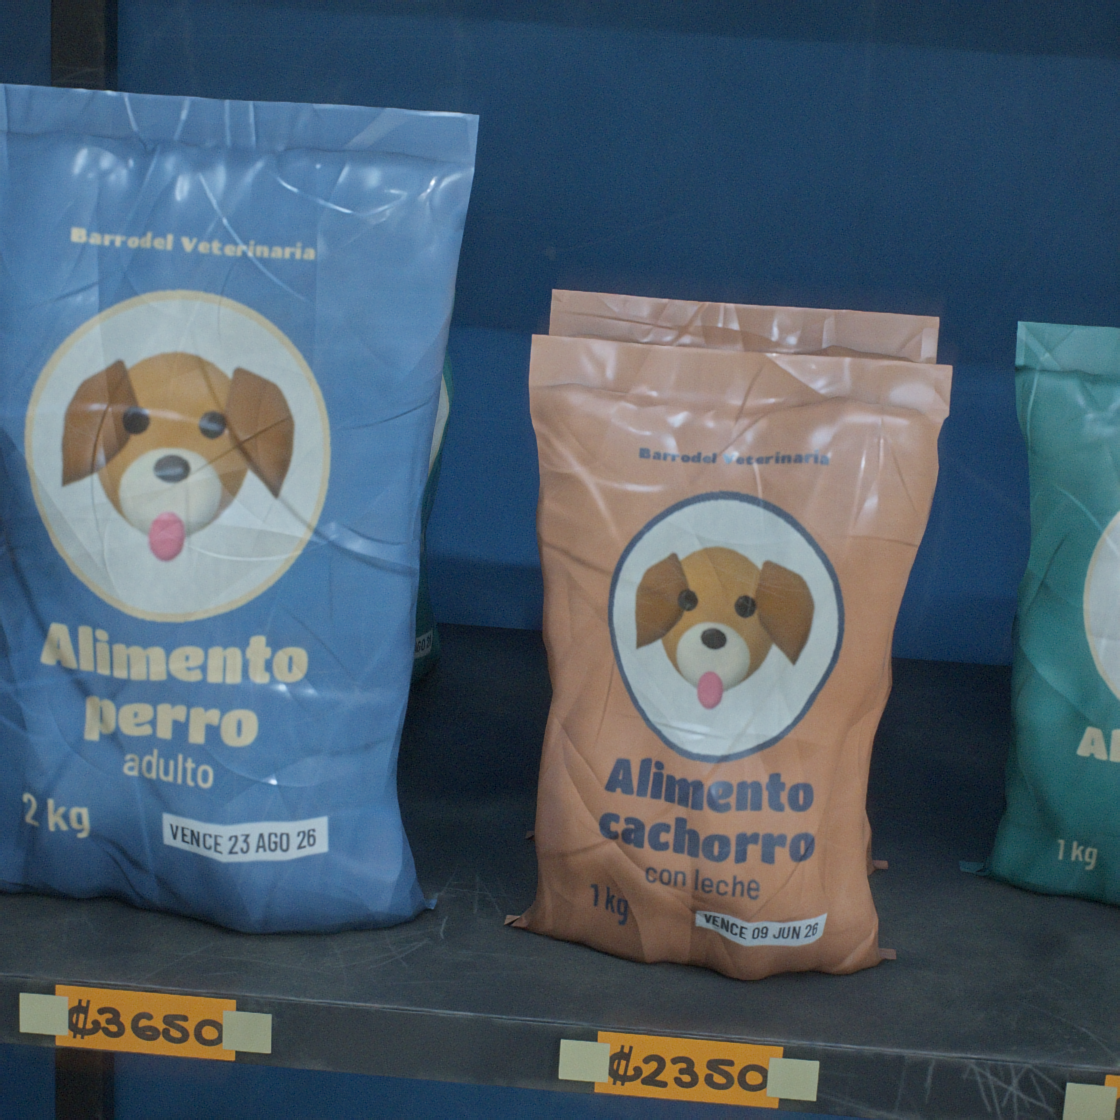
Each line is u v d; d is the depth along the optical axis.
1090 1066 0.848
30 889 0.924
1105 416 0.922
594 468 0.857
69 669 0.879
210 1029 0.867
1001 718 1.154
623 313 0.936
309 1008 0.865
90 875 0.912
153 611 0.863
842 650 0.857
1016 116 1.170
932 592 1.237
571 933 0.909
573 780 0.884
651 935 0.890
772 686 0.863
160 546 0.858
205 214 0.848
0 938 0.894
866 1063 0.854
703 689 0.867
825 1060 0.855
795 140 1.181
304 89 1.192
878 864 0.993
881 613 0.856
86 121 0.862
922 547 1.231
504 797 1.038
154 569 0.859
